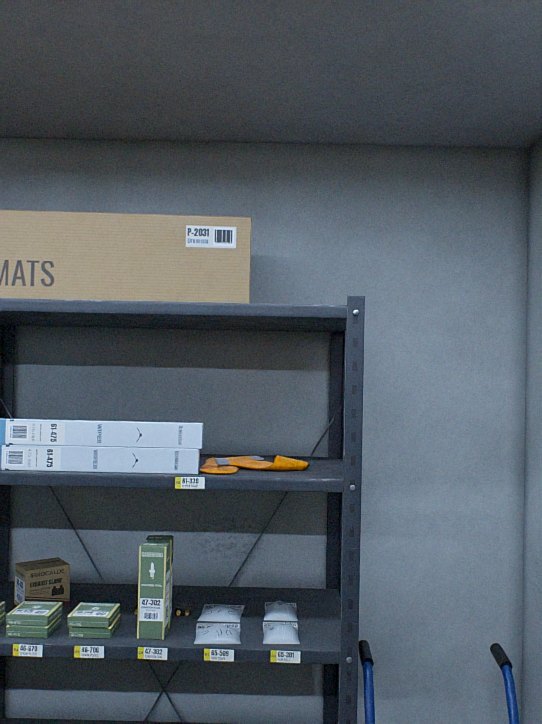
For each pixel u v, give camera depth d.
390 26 1.305
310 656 1.475
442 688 1.924
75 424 1.513
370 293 1.950
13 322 1.818
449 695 1.923
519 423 1.939
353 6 1.238
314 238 1.955
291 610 1.682
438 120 1.766
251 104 1.689
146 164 1.963
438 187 1.955
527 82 1.533
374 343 1.947
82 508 1.942
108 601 1.767
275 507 1.938
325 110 1.716
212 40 1.374
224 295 1.559
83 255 1.546
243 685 1.928
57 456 1.511
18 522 1.943
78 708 1.930
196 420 1.946
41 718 1.930
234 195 1.959
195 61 1.466
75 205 1.962
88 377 1.950
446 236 1.952
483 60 1.434
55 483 1.487
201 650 1.477
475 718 1.921
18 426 1.513
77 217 1.547
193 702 1.928
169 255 1.555
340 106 1.689
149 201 1.960
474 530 1.933
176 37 1.365
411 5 1.231
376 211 1.955
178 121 1.811
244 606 1.746
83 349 1.952
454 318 1.947
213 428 1.945
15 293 1.538
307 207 1.957
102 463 1.510
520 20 1.274
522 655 1.920
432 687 1.924
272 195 1.958
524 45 1.367
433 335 1.946
